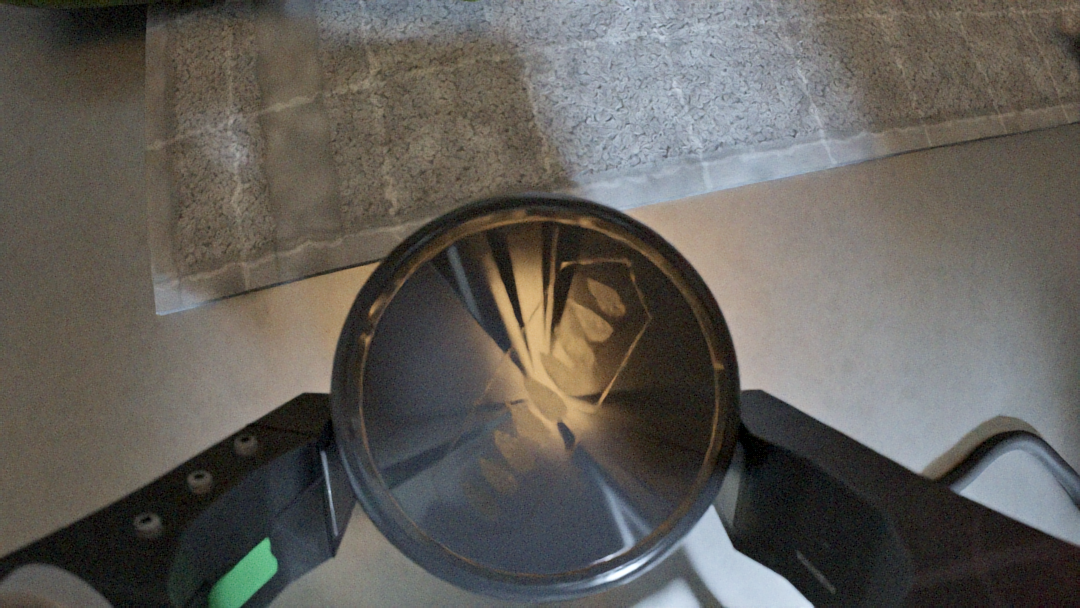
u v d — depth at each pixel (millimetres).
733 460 122
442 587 166
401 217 176
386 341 110
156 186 171
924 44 203
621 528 109
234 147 174
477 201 118
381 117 179
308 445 109
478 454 109
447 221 115
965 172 200
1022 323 194
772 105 191
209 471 96
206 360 169
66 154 173
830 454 104
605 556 108
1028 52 209
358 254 173
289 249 172
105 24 181
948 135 197
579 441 111
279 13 182
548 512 108
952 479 177
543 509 109
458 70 184
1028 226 201
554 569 107
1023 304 195
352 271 176
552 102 184
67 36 179
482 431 110
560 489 109
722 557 174
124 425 163
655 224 186
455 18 186
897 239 193
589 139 184
